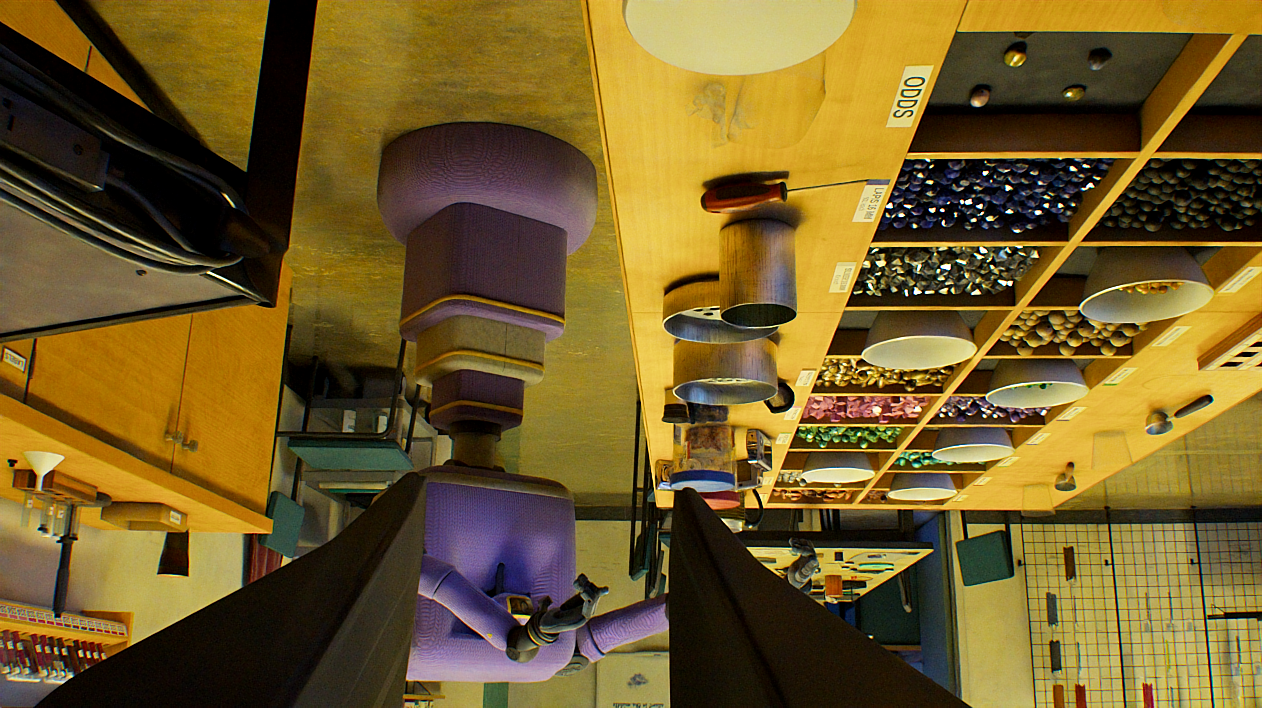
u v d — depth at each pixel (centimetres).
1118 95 93.2
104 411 230.7
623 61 82.4
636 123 91.1
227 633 10.4
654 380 163.5
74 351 219.1
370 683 12.5
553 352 461.7
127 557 339.2
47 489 237.2
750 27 53.7
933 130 96.2
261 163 85.1
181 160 74.6
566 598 264.5
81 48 220.5
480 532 256.7
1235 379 158.8
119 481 248.0
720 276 109.9
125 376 239.7
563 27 239.4
